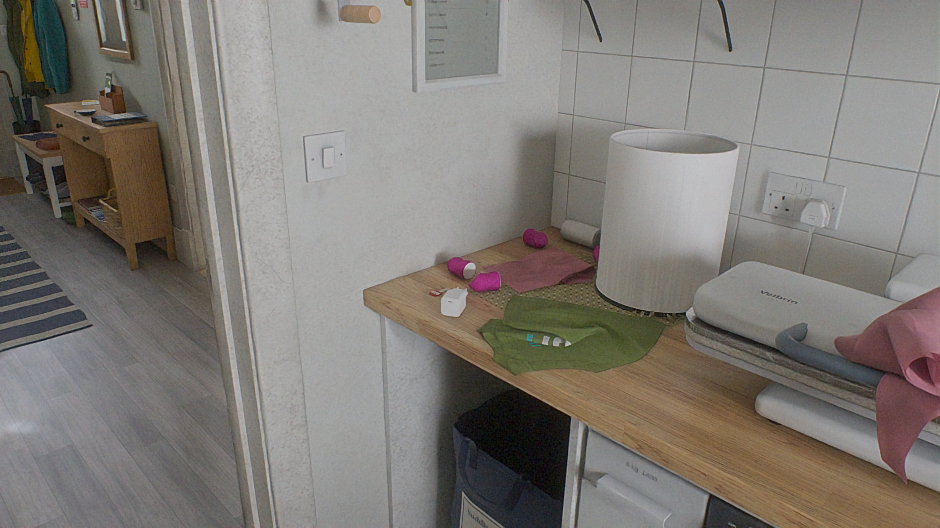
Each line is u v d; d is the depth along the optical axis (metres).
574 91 1.606
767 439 0.920
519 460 1.841
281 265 1.194
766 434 0.931
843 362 0.766
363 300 1.384
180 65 1.125
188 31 1.053
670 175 1.172
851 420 0.887
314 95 1.169
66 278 3.650
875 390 0.820
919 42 1.083
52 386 2.647
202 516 2.003
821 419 0.893
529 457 1.848
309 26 1.124
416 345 1.507
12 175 5.639
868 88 1.155
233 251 1.162
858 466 0.868
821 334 0.864
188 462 2.234
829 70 1.192
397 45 1.263
